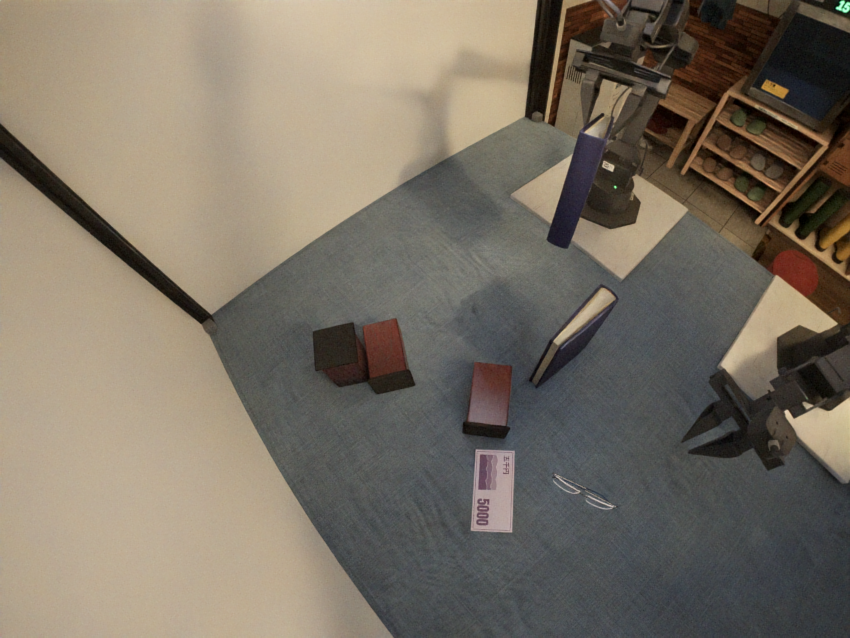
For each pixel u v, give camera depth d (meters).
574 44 1.560
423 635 0.525
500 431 0.633
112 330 0.430
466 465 0.667
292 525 0.553
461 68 0.857
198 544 0.319
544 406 0.706
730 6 1.435
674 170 2.195
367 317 0.838
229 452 0.541
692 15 1.701
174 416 0.454
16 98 0.352
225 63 0.518
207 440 0.500
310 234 0.945
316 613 0.406
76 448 0.254
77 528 0.206
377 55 0.692
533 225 0.926
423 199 1.003
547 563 0.566
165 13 0.410
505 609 0.535
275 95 0.619
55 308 0.334
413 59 0.753
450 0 0.688
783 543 0.515
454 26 0.747
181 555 0.286
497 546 0.590
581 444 0.662
